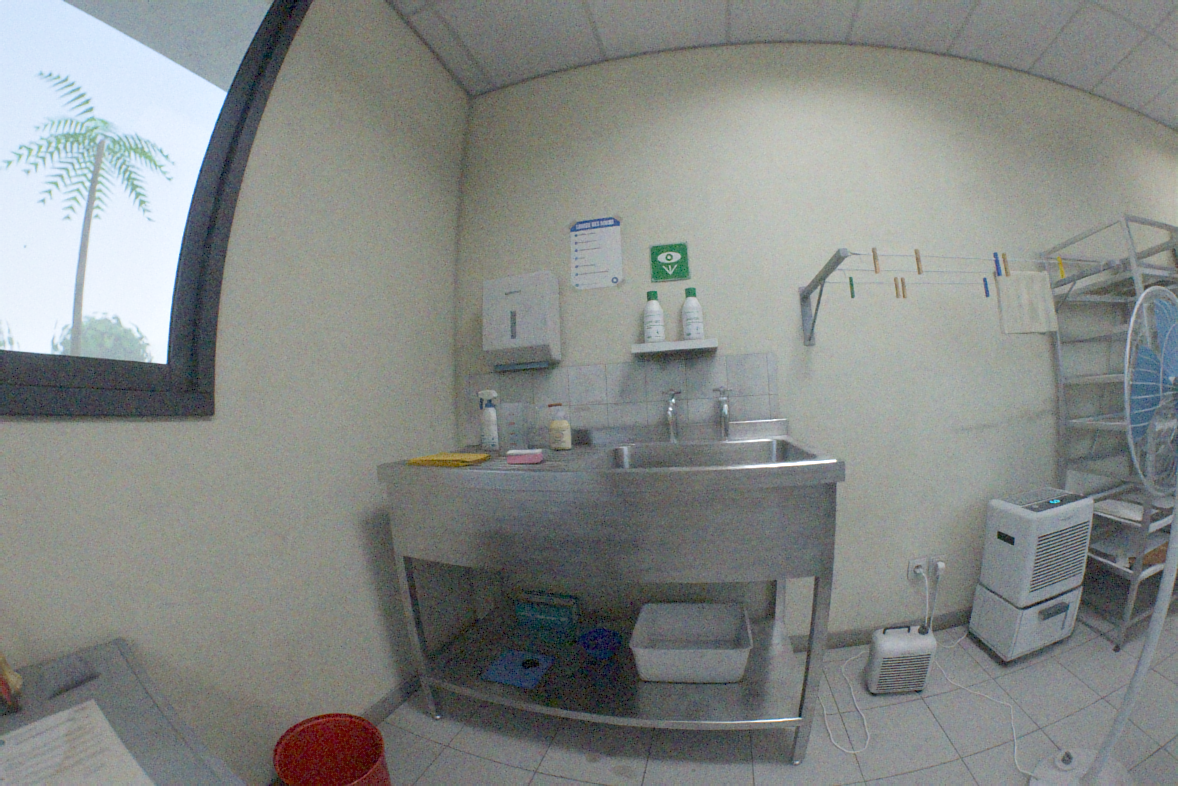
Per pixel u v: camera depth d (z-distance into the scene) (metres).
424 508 0.982
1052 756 0.366
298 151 0.837
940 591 1.184
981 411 1.189
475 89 1.701
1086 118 0.975
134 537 0.408
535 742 0.935
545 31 1.377
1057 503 0.820
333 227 1.011
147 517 0.447
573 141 1.611
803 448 0.994
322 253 0.978
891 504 1.266
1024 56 0.980
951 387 1.227
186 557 0.517
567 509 0.894
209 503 0.603
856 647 1.237
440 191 1.569
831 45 1.356
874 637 1.015
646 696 0.942
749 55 1.446
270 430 0.800
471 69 1.552
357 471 1.094
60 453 0.280
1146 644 0.247
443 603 1.412
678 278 1.481
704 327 1.457
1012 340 1.158
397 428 1.300
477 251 1.687
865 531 1.285
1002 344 1.171
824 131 1.368
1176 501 0.267
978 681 0.797
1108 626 0.651
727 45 1.469
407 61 1.240
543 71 1.639
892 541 1.255
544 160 1.638
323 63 0.844
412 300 1.410
